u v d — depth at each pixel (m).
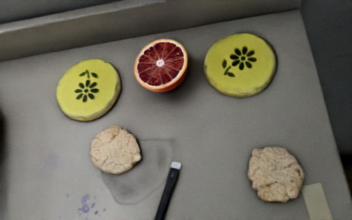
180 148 0.552
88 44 0.649
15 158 0.591
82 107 0.595
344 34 0.711
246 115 0.555
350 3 0.639
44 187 0.564
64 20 0.595
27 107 0.625
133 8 0.583
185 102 0.580
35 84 0.641
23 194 0.565
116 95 0.596
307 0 0.626
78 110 0.594
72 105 0.600
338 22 0.680
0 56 0.659
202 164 0.537
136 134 0.572
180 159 0.545
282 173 0.503
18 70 0.659
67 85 0.617
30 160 0.585
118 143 0.560
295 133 0.532
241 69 0.574
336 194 0.491
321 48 0.743
